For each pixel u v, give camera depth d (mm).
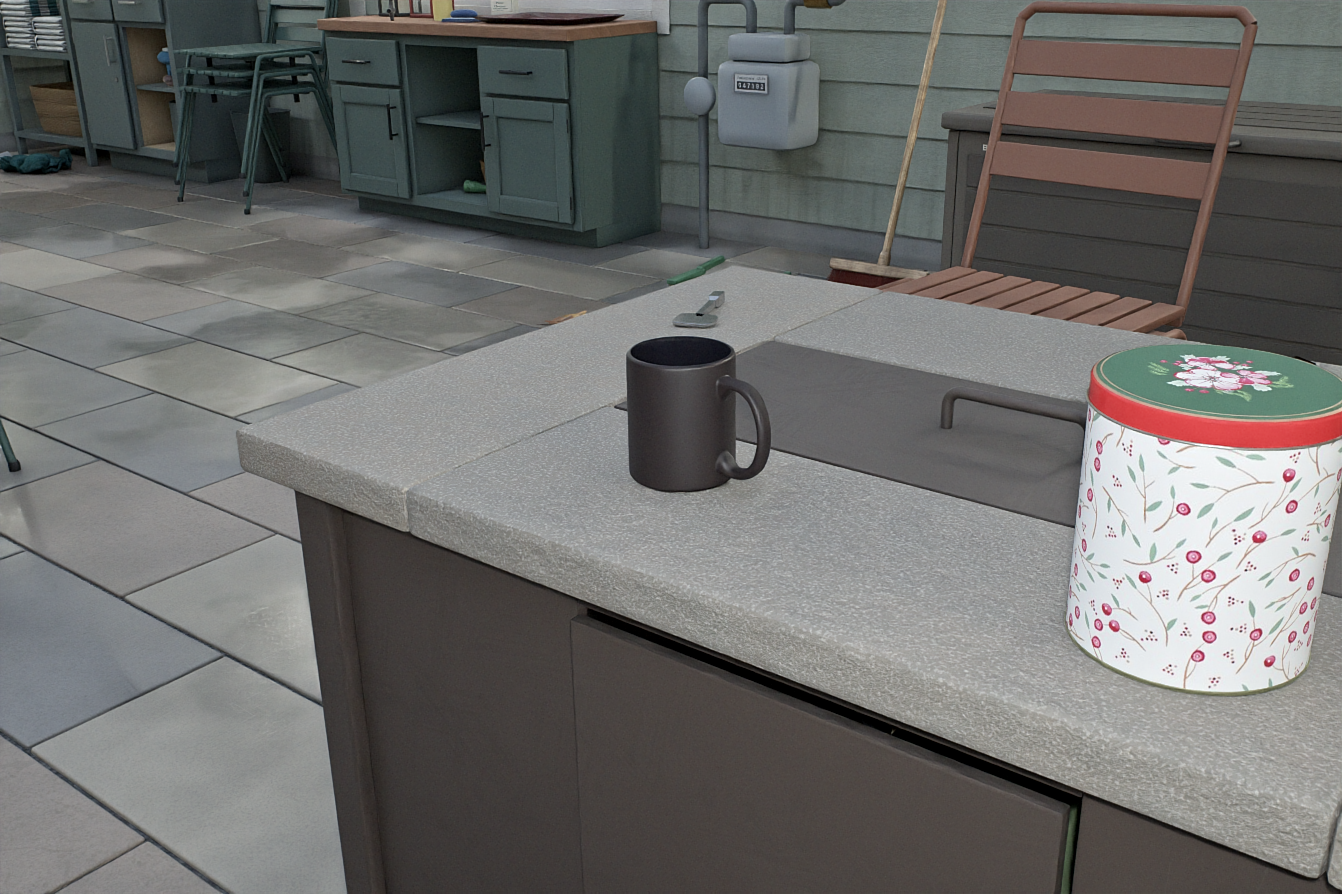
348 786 1212
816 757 830
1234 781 623
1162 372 703
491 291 3936
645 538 881
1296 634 688
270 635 2006
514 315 3682
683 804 924
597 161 4359
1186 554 668
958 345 1279
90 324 3667
